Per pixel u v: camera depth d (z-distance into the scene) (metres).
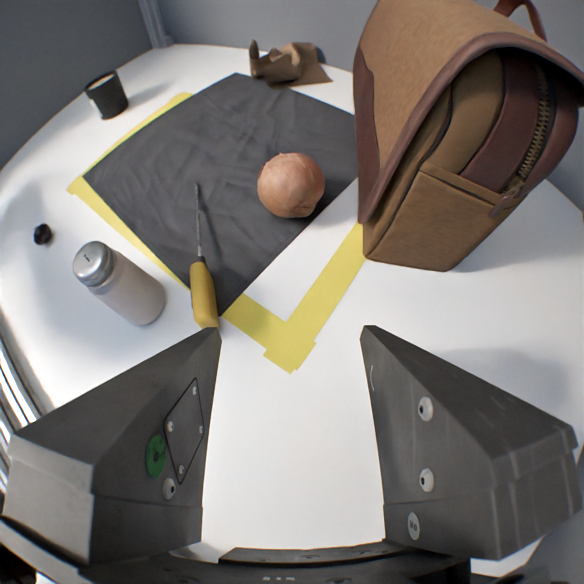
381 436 0.089
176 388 0.072
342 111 0.410
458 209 0.190
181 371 0.076
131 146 0.394
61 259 0.316
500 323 0.275
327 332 0.277
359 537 0.200
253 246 0.312
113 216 0.338
